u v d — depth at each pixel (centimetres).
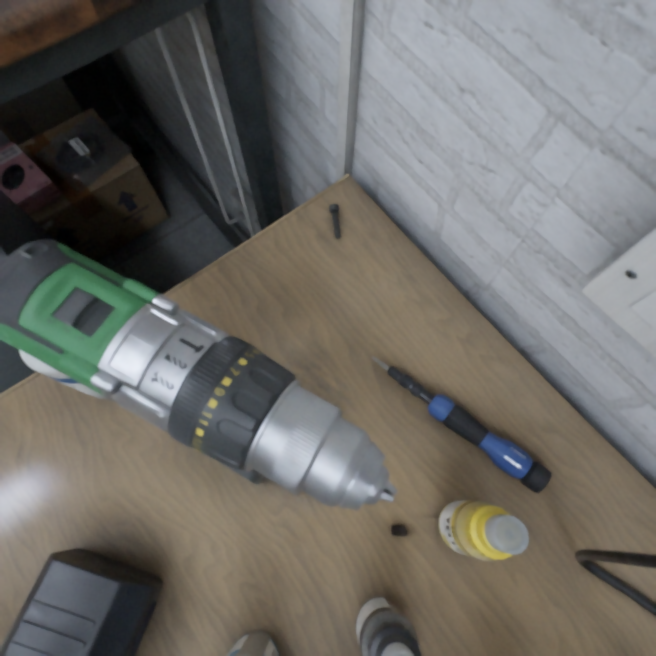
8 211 90.8
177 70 89.4
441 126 38.4
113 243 132.2
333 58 45.4
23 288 23.8
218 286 48.7
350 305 48.0
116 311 23.4
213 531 41.2
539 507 41.9
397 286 48.7
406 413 44.4
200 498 42.0
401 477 42.6
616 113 26.9
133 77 125.2
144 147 143.0
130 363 22.5
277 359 46.1
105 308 23.5
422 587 39.9
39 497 42.2
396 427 44.0
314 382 45.4
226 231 122.1
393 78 39.9
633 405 40.2
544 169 32.7
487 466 43.0
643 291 28.2
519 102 31.3
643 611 39.7
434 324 47.4
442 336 46.9
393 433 43.8
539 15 27.3
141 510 41.8
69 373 24.3
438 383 45.4
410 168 45.2
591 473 42.9
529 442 43.7
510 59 30.1
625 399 40.5
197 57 76.4
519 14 28.1
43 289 23.5
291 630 38.9
